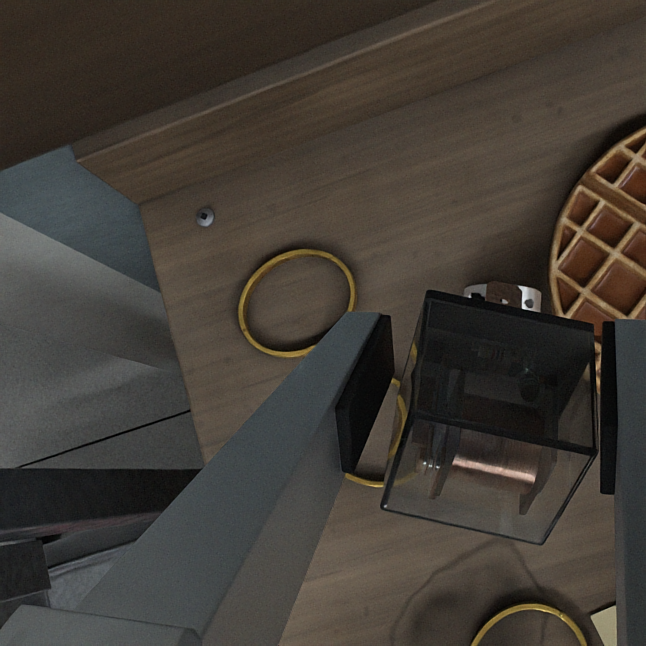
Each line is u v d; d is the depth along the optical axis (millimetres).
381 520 476
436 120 508
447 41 453
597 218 467
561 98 494
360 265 503
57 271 661
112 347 914
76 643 84
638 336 139
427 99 511
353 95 480
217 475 114
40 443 1483
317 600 476
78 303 747
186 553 100
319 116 493
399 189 506
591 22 479
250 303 513
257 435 122
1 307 702
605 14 475
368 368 142
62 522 591
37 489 574
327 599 475
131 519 728
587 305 460
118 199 570
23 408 1501
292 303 508
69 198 548
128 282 732
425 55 460
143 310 821
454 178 500
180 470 832
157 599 93
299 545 116
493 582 459
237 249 521
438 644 459
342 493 483
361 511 479
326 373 138
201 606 91
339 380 135
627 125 484
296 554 115
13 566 608
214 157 505
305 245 512
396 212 504
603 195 470
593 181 471
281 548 110
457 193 498
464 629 458
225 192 529
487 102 503
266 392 502
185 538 102
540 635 449
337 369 139
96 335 855
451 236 495
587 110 490
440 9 433
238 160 518
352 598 473
